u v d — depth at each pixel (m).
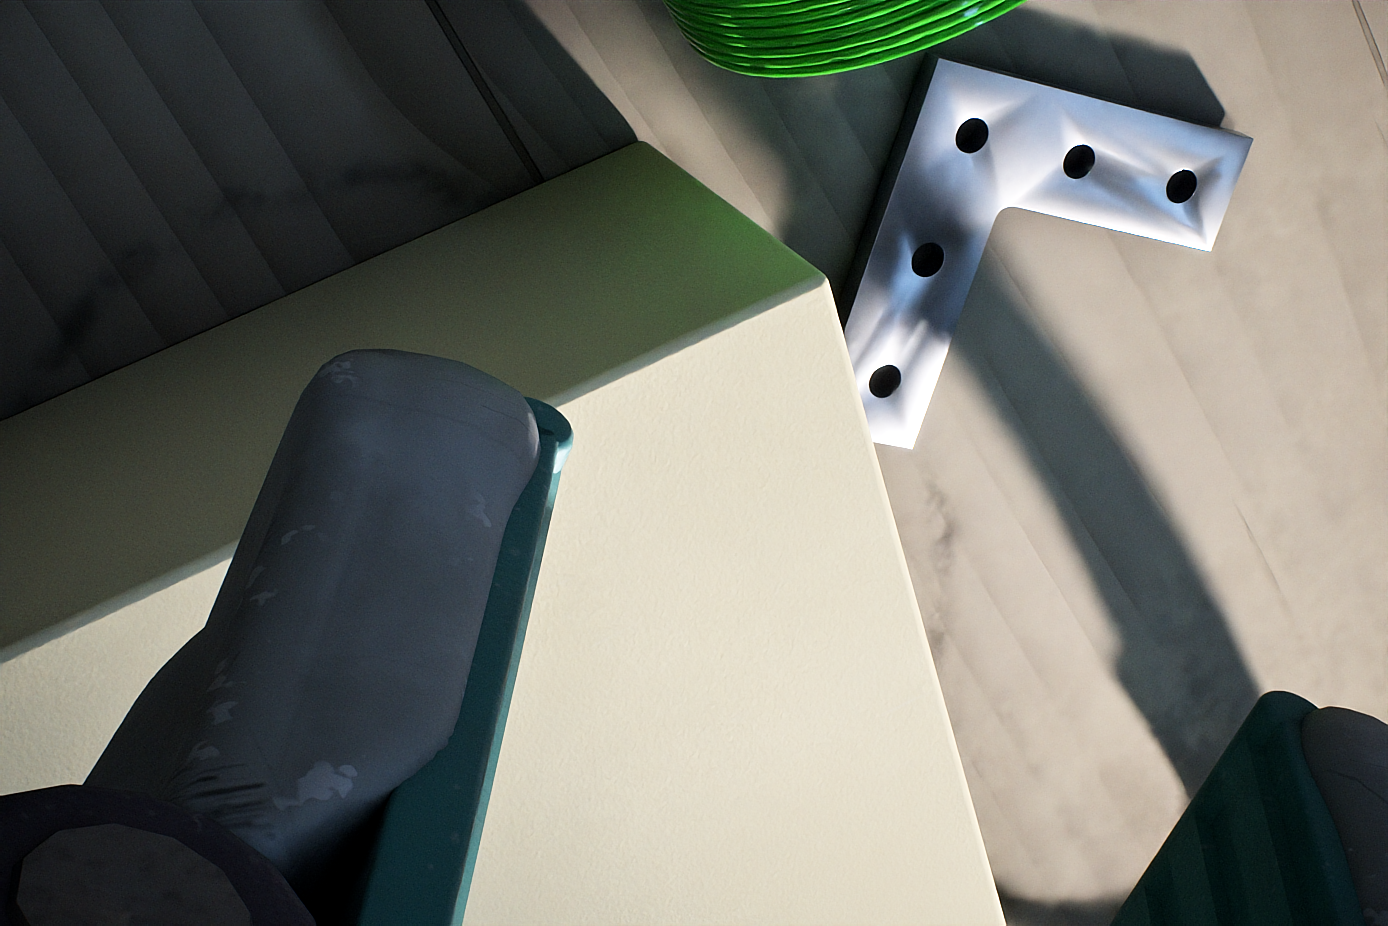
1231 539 0.472
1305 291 0.458
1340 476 0.477
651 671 0.360
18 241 0.365
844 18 0.328
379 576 0.119
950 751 0.386
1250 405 0.462
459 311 0.365
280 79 0.371
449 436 0.130
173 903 0.097
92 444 0.360
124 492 0.347
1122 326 0.445
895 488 0.439
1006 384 0.440
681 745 0.366
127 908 0.096
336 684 0.112
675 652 0.360
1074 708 0.473
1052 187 0.423
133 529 0.338
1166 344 0.450
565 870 0.367
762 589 0.362
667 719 0.364
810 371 0.351
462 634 0.118
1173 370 0.453
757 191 0.408
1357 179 0.453
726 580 0.359
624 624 0.355
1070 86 0.423
